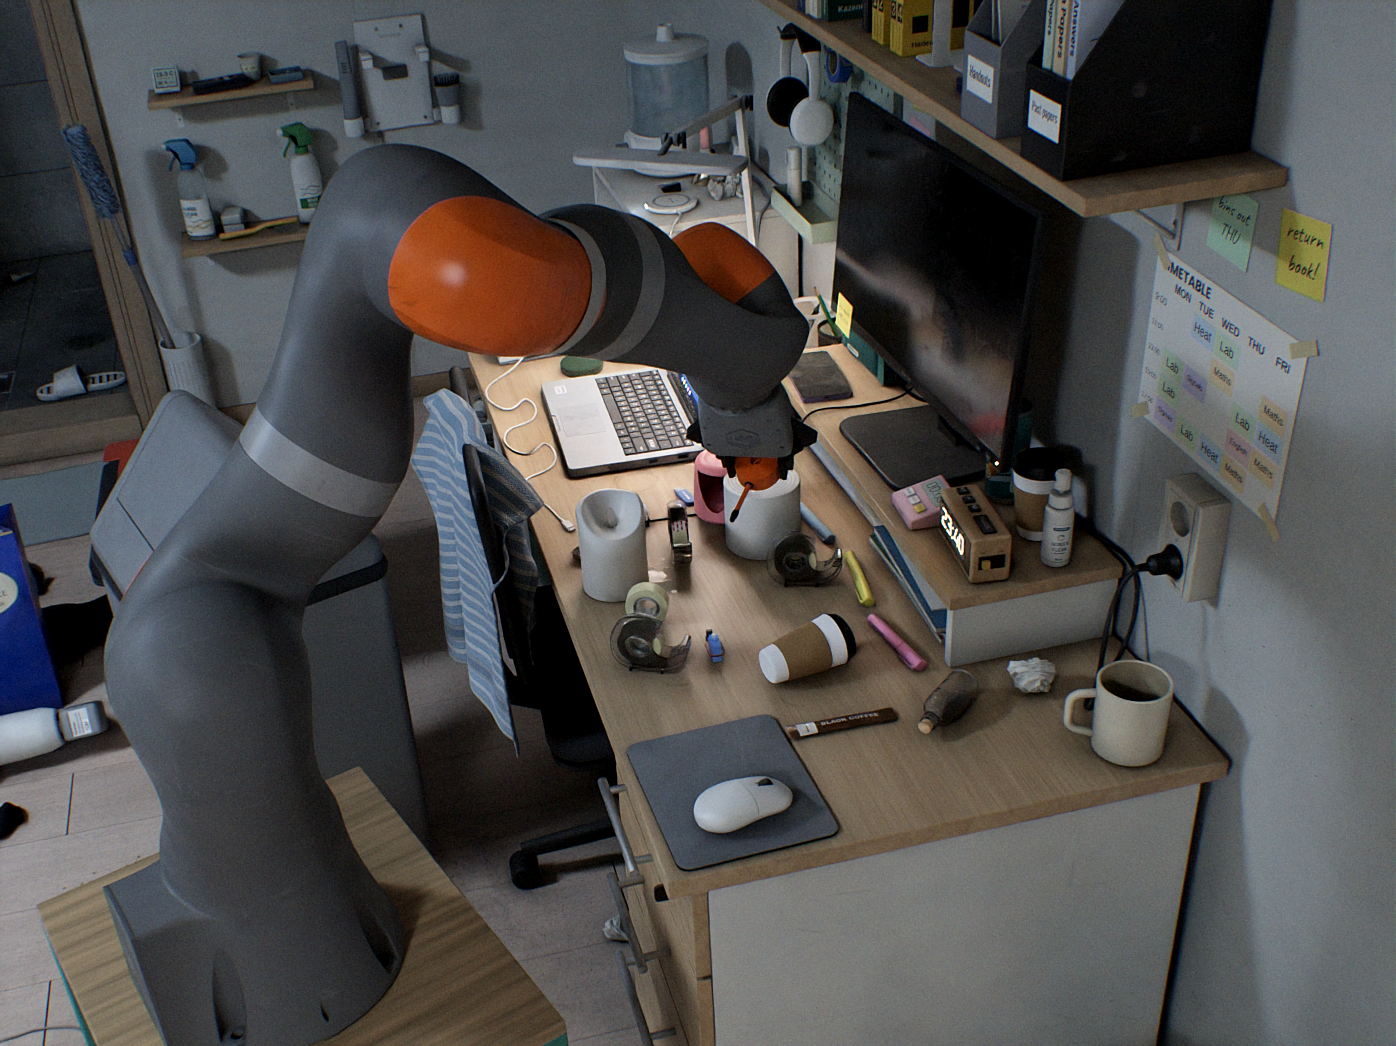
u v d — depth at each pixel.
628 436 2.410
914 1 1.806
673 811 1.689
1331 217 1.381
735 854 1.625
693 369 1.452
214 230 3.869
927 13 1.817
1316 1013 1.641
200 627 1.271
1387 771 1.447
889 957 1.753
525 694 2.433
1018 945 1.793
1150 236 1.683
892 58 1.834
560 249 1.214
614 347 1.379
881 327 2.112
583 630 2.001
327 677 2.420
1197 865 1.835
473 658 2.344
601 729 2.259
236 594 1.309
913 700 1.828
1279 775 1.628
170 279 3.994
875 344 2.140
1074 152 1.423
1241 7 1.390
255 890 1.381
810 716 1.817
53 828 2.868
